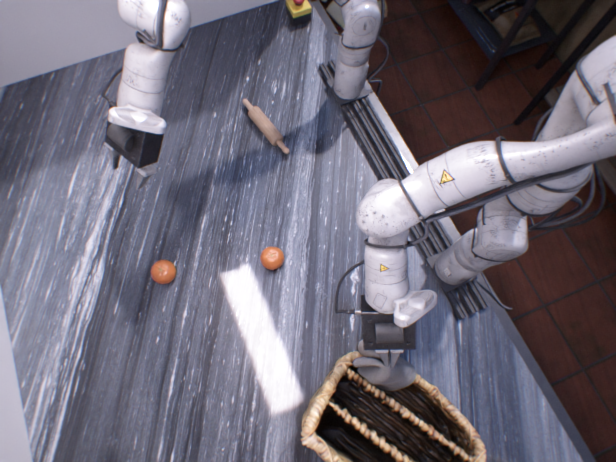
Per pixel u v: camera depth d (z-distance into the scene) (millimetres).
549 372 1750
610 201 2036
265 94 1305
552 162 454
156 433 963
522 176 483
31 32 1189
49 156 1217
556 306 1849
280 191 1186
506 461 951
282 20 1414
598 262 1925
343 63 1139
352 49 1075
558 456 956
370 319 690
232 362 1021
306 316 1062
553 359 1769
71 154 1221
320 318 1061
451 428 939
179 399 989
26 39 1201
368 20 986
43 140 1236
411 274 1105
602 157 447
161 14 592
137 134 722
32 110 1273
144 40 631
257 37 1386
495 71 2311
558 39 2113
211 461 944
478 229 825
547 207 615
